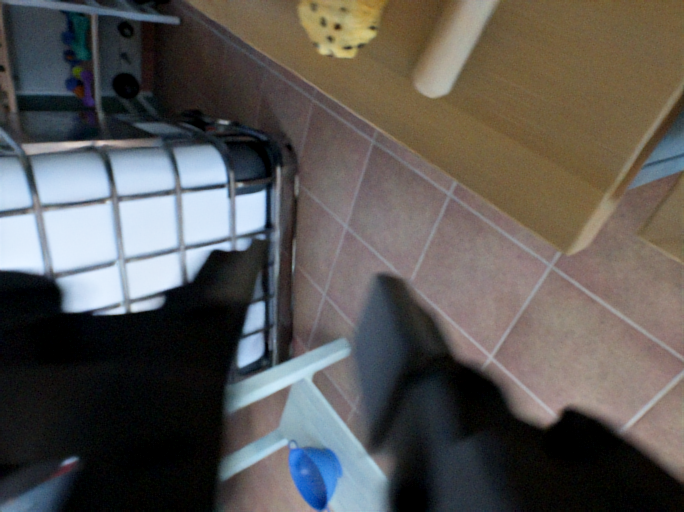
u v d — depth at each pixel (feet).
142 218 5.049
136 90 8.763
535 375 4.143
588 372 3.764
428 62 0.876
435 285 4.832
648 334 3.367
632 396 3.538
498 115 0.879
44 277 0.168
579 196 0.795
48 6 6.701
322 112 5.646
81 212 4.603
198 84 8.001
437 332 0.297
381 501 0.226
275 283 6.585
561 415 0.208
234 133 6.394
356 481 5.356
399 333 0.256
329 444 5.648
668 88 0.669
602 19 0.715
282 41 1.340
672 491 0.179
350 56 1.119
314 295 6.582
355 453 5.254
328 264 6.180
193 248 5.526
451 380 0.206
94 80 7.842
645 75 0.687
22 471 0.172
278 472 8.724
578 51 0.750
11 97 7.126
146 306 0.181
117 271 5.055
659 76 0.675
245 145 6.010
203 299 0.192
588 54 0.740
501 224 4.101
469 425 0.176
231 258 0.301
